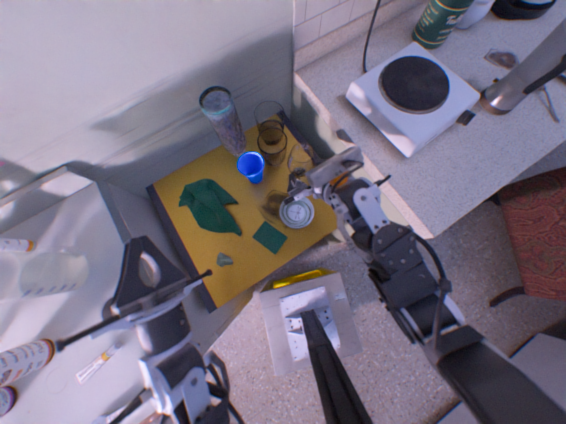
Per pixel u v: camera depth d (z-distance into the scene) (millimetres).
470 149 457
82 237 423
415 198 431
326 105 493
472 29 545
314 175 275
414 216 427
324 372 357
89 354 369
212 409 232
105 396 353
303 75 516
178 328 243
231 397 1105
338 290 788
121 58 313
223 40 374
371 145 464
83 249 417
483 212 1332
